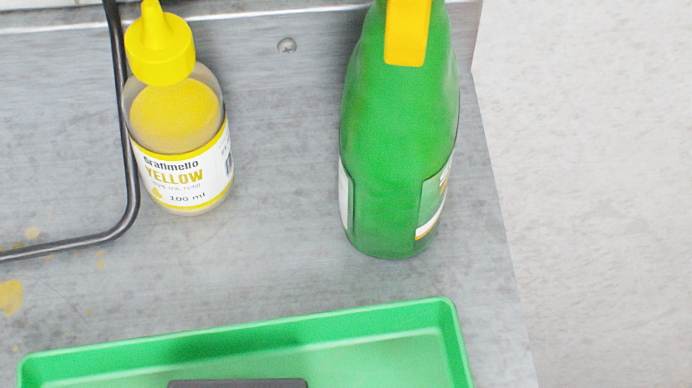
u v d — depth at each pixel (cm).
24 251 48.0
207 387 39.4
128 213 48.5
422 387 45.1
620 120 64.2
